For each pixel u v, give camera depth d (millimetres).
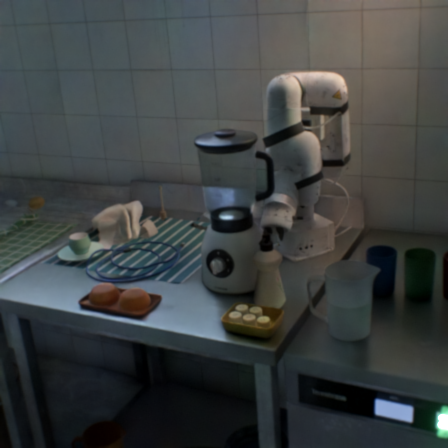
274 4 1795
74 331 2622
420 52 1675
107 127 2190
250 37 1859
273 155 1516
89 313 1523
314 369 1289
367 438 1297
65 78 2193
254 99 1922
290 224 1491
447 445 1223
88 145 2253
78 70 2158
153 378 2405
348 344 1322
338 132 1574
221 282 1542
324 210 1920
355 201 1868
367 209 1891
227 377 2355
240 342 1358
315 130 1839
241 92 1932
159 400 2322
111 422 1960
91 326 1527
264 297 1461
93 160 2267
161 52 2000
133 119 2133
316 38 1778
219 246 1522
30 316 1610
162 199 2053
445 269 1439
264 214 1514
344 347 1313
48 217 2186
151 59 2024
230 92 1947
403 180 1814
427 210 1815
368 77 1754
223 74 1936
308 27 1777
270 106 1493
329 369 1273
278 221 1483
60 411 2336
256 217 2030
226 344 1369
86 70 2145
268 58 1858
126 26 2021
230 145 1427
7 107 2352
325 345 1324
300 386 1322
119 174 2239
